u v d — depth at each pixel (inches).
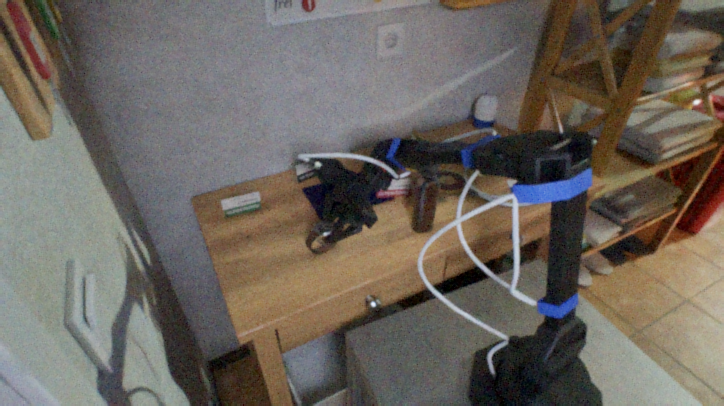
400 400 26.10
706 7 48.38
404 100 46.20
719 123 57.23
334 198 32.12
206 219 36.64
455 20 43.44
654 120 57.82
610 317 63.02
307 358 58.06
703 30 43.53
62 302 13.04
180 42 32.24
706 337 60.02
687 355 57.78
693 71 45.31
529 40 50.26
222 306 50.69
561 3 44.02
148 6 29.94
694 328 61.26
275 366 32.68
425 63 44.71
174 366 29.49
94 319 13.58
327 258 32.57
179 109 35.06
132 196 37.21
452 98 49.55
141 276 28.35
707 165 62.36
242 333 27.18
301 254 32.97
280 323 28.33
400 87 44.92
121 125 33.58
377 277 30.94
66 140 20.32
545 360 21.31
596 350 28.72
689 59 43.61
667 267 71.07
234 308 28.80
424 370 27.70
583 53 44.02
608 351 28.64
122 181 34.21
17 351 8.55
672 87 44.86
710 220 75.61
